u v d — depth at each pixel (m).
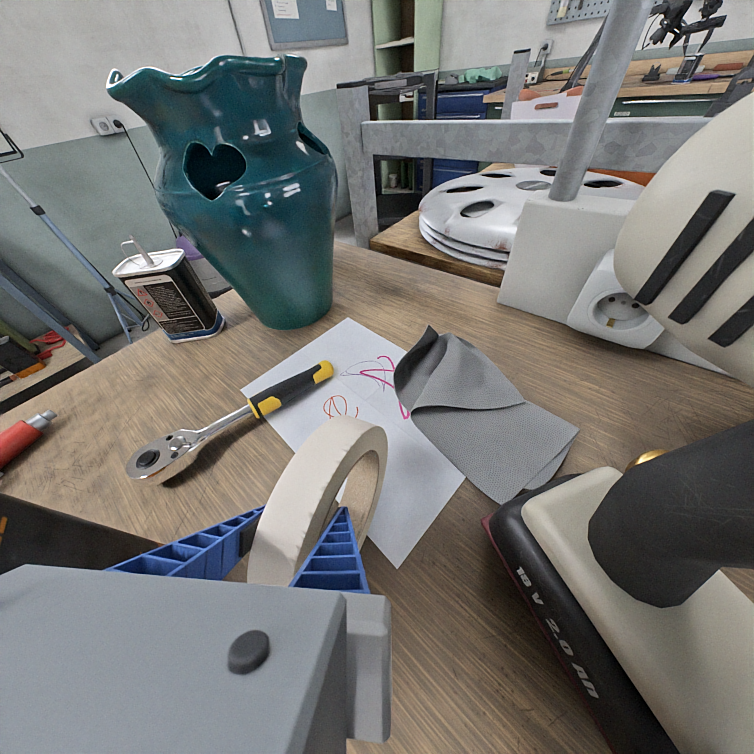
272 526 0.124
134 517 0.236
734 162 0.053
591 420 0.254
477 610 0.176
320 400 0.299
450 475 0.233
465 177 0.612
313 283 0.342
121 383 0.348
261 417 0.292
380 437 0.186
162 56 1.596
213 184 0.353
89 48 1.401
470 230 0.447
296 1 1.953
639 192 0.466
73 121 1.458
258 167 0.234
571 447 0.239
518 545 0.163
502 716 0.147
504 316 0.362
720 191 0.051
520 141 0.324
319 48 2.197
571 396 0.273
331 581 0.087
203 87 0.194
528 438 0.244
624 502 0.109
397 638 0.171
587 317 0.275
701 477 0.082
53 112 1.400
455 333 0.350
